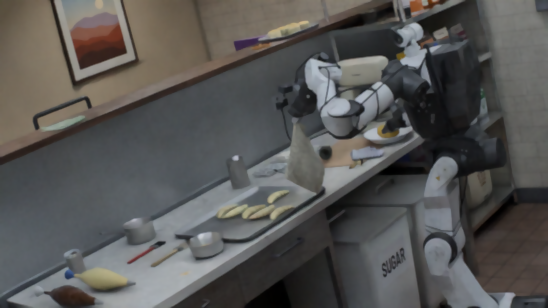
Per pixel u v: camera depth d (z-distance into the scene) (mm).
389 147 3770
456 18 5009
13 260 3067
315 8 5674
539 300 3100
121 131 3494
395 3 4309
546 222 4702
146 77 5995
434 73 2917
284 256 3124
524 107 4903
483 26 4859
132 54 5893
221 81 3945
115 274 2836
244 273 2962
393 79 2841
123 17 5841
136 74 5927
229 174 3691
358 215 3920
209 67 3839
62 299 2738
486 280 4201
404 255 3828
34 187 3159
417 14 4303
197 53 6379
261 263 3030
